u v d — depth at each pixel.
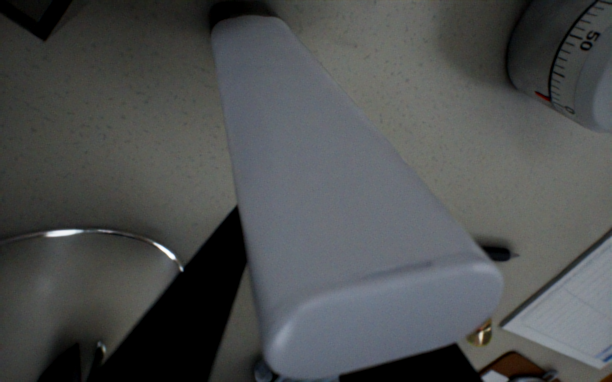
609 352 0.500
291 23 0.168
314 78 0.084
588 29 0.161
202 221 0.214
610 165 0.286
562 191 0.287
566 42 0.169
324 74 0.087
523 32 0.191
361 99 0.199
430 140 0.226
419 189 0.051
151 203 0.199
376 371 0.059
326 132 0.063
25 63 0.150
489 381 0.442
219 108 0.181
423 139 0.224
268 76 0.084
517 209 0.284
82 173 0.180
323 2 0.167
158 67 0.164
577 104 0.171
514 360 0.431
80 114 0.166
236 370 0.302
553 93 0.182
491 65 0.208
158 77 0.166
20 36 0.144
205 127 0.184
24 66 0.150
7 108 0.157
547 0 0.183
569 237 0.325
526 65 0.193
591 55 0.158
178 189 0.199
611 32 0.153
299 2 0.164
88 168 0.180
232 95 0.080
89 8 0.145
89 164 0.179
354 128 0.065
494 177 0.258
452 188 0.253
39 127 0.164
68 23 0.146
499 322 0.376
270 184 0.052
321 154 0.058
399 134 0.217
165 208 0.203
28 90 0.155
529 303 0.365
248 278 0.249
